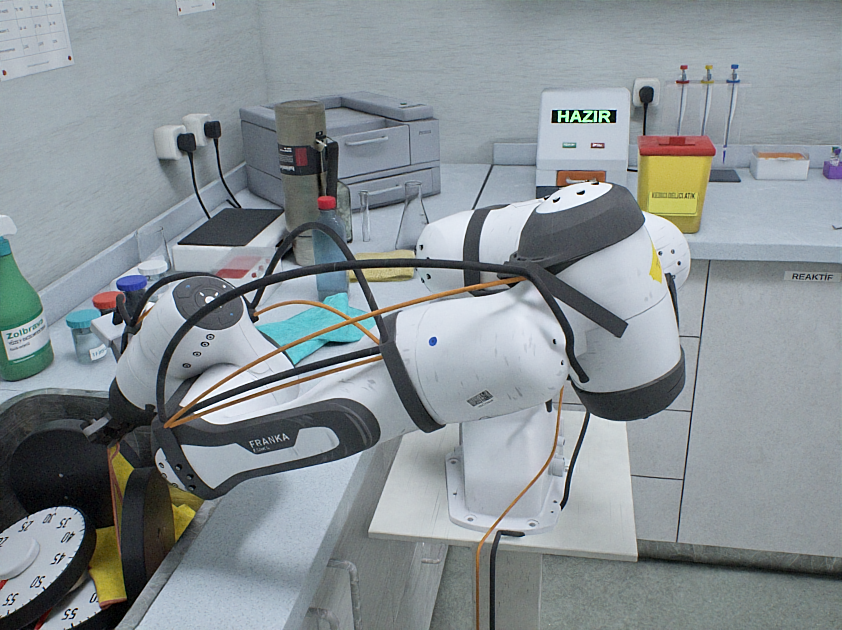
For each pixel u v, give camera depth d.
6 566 1.036
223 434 0.767
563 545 1.033
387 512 1.106
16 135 1.363
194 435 0.780
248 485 0.979
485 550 1.201
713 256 1.716
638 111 2.257
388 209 1.999
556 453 1.145
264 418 0.750
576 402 1.950
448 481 1.150
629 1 2.149
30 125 1.396
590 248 0.675
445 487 1.153
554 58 2.242
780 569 2.104
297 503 0.944
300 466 0.764
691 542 2.050
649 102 2.174
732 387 1.860
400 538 1.068
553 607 2.014
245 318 0.843
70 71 1.497
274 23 2.345
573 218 0.678
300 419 0.730
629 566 2.137
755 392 1.854
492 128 2.351
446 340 0.690
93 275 1.550
